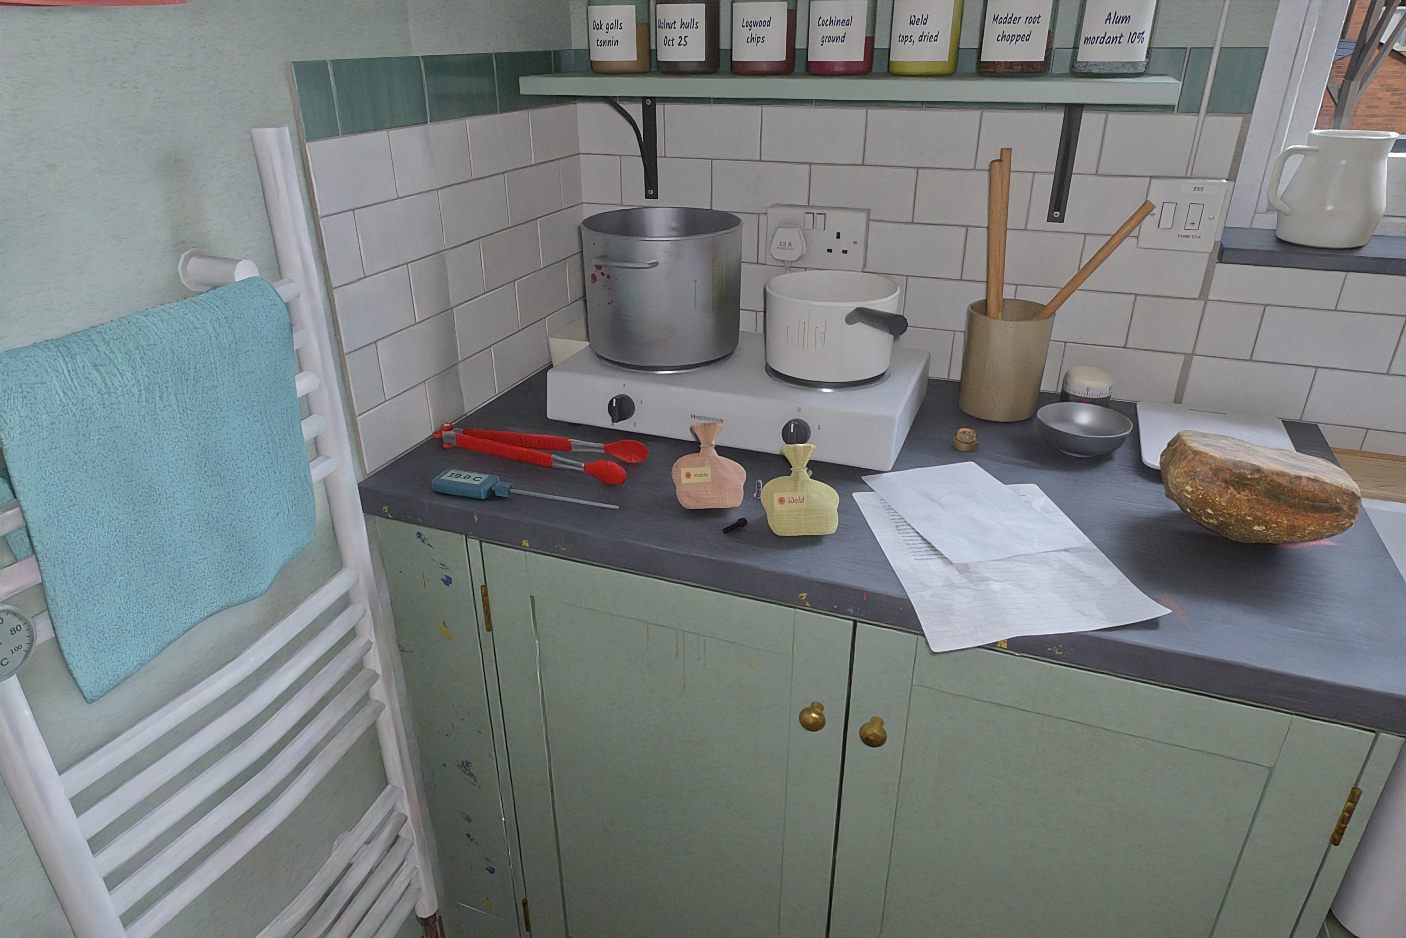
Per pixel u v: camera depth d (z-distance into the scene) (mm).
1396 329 1116
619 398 1131
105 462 665
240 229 864
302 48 899
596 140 1404
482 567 1066
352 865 1066
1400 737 746
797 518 914
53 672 761
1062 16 1117
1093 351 1259
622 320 1142
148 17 748
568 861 1254
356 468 1069
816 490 933
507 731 1174
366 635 1015
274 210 809
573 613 1052
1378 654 754
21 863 761
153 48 756
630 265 1066
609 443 1155
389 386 1088
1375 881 818
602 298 1150
